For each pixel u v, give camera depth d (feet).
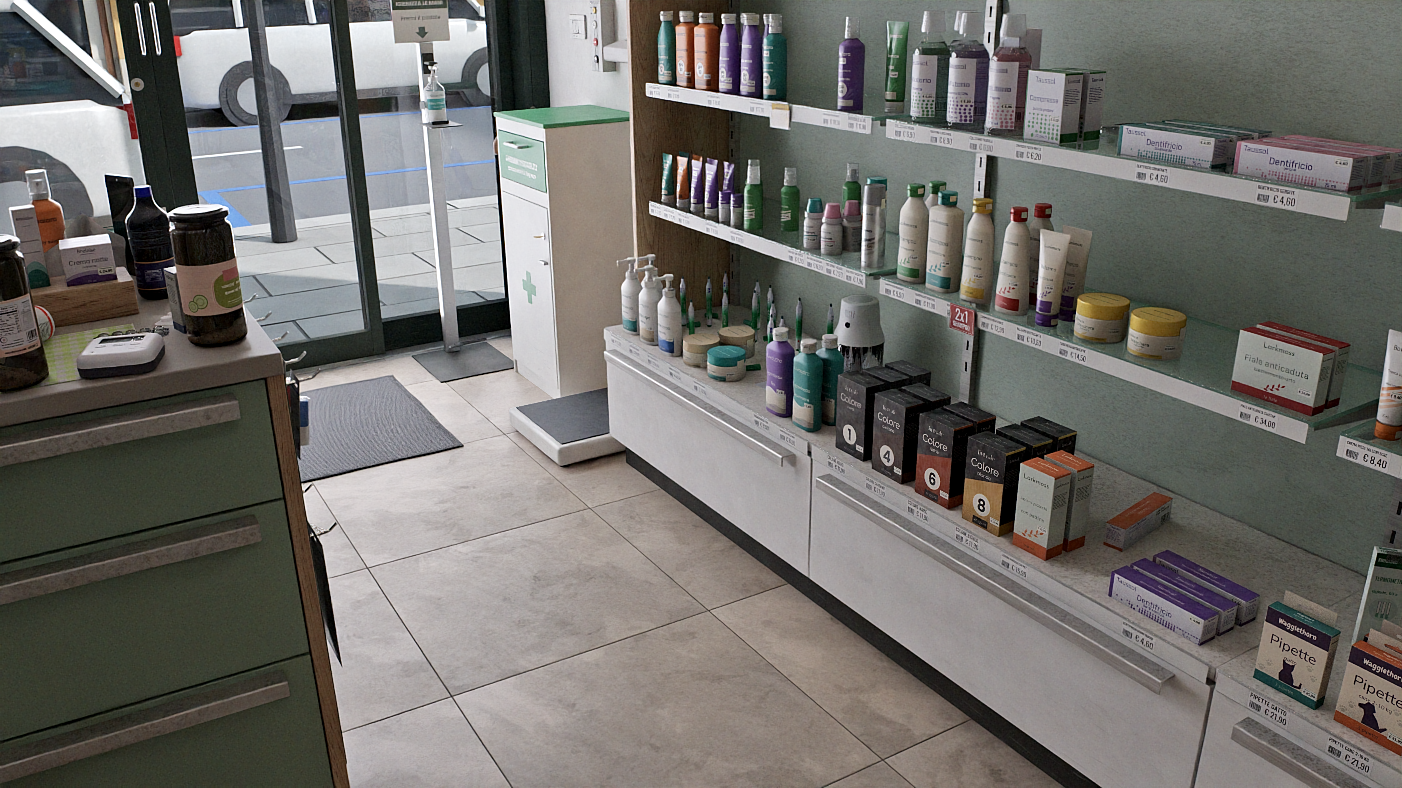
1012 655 6.198
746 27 8.141
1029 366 7.552
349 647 7.709
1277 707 4.745
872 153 8.524
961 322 6.633
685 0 9.476
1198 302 6.311
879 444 6.992
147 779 4.788
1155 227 6.463
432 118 12.480
